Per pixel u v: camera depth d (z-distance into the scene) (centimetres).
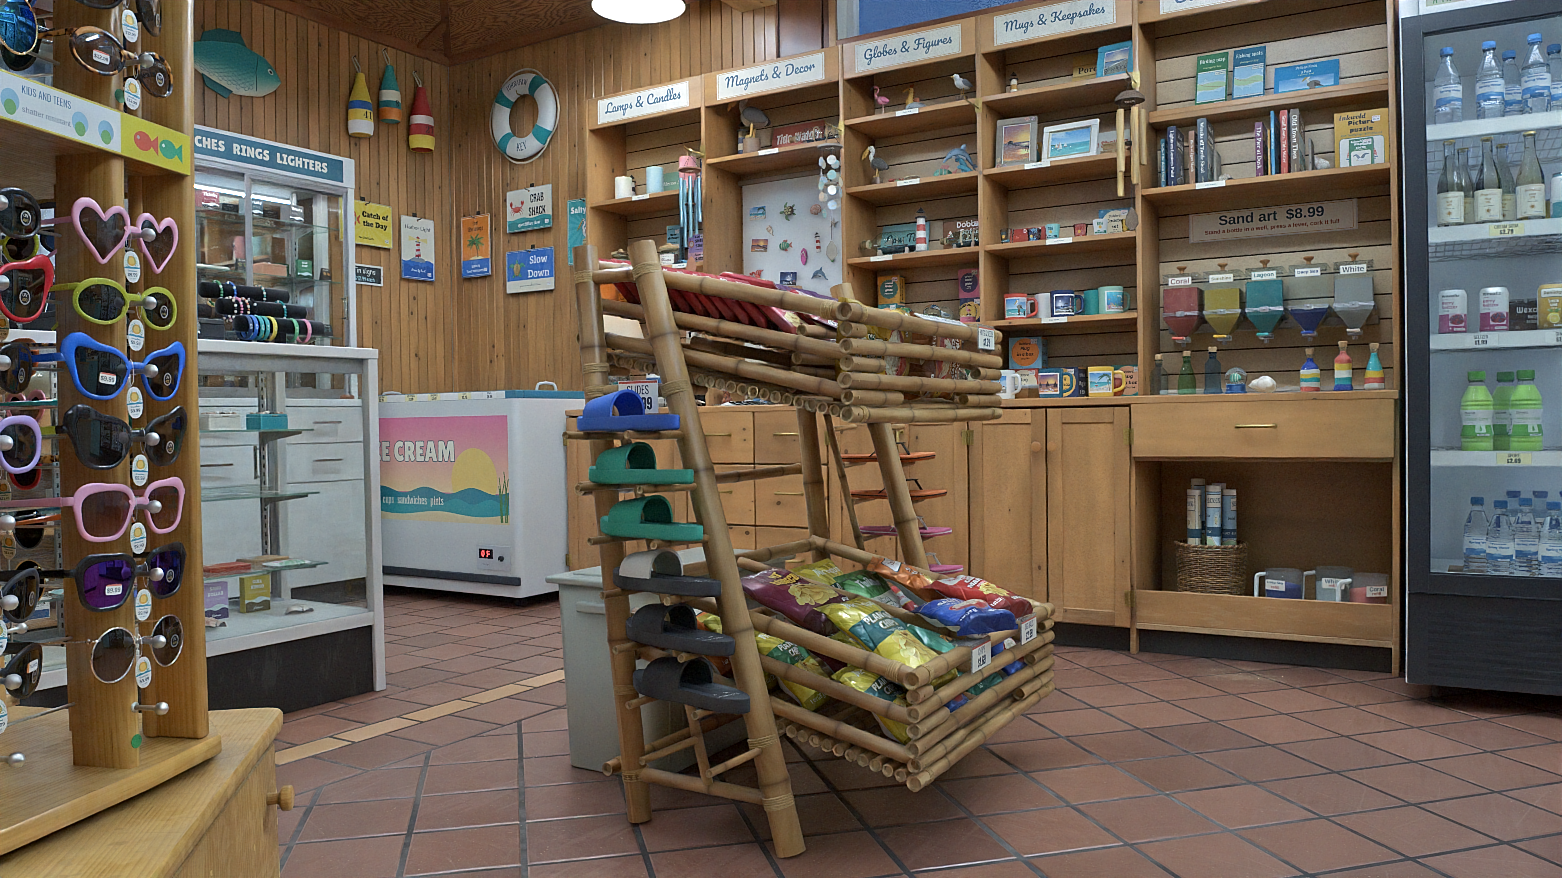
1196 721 260.0
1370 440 298.4
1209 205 356.9
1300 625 310.6
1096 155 350.9
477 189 532.7
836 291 262.0
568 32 496.9
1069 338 382.4
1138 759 232.7
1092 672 312.5
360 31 493.0
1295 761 227.9
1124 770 225.7
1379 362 305.3
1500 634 256.4
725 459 410.0
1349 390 309.7
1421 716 258.6
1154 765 227.9
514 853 186.5
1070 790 213.9
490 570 439.4
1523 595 252.9
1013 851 184.6
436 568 455.9
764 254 444.8
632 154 480.6
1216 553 331.1
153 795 99.7
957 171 402.3
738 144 442.5
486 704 287.3
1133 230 358.1
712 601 196.3
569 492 450.6
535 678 316.4
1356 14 332.5
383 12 491.6
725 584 188.1
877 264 401.5
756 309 193.3
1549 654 251.2
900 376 195.5
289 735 259.4
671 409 192.7
